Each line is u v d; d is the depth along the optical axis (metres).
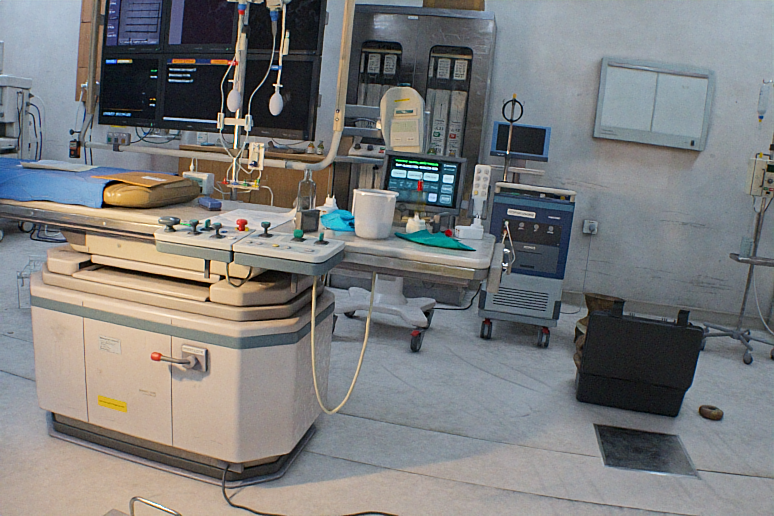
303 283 1.885
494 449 2.151
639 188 4.104
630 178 4.106
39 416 1.988
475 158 3.824
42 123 5.070
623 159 4.095
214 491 1.718
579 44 4.022
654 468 2.066
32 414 1.993
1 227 5.078
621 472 2.034
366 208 1.621
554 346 3.383
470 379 2.799
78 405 1.803
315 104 2.564
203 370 1.657
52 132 5.061
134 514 1.441
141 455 1.815
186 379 1.689
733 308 4.093
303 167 2.503
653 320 2.447
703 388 2.888
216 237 1.476
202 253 1.467
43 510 1.492
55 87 4.978
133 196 1.749
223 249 1.449
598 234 4.222
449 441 2.186
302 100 2.577
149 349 1.700
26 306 3.106
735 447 2.253
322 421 2.249
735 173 3.936
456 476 1.948
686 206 4.052
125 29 2.862
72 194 1.757
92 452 1.823
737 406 2.676
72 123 4.998
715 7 3.770
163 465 1.798
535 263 3.256
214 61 2.704
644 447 2.226
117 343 1.722
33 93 5.042
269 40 2.589
